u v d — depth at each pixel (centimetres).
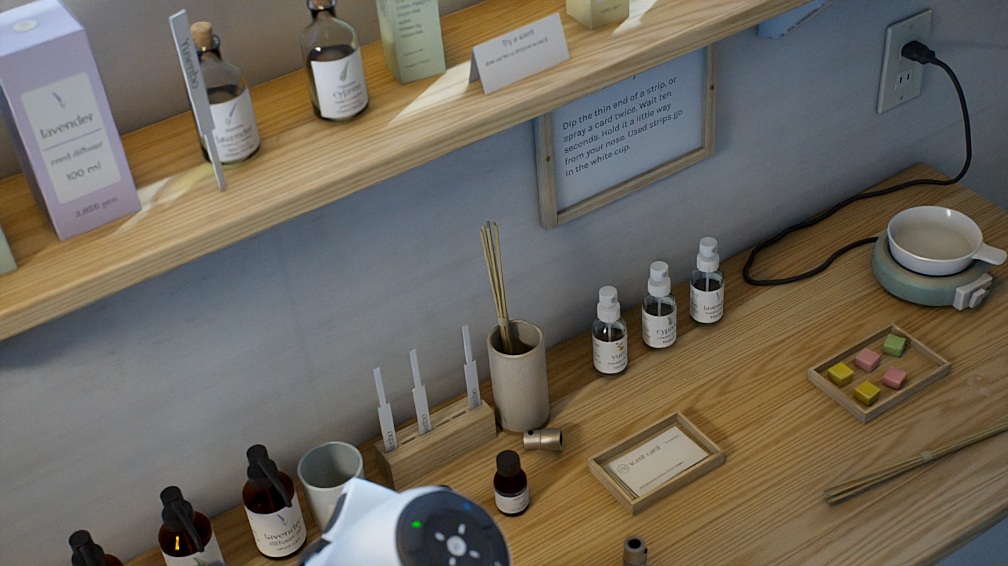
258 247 116.8
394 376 135.2
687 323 147.5
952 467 128.1
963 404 134.5
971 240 147.6
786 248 156.5
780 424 134.3
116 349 114.0
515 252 135.6
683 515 126.0
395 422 139.0
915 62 156.0
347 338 128.7
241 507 131.2
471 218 129.6
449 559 67.2
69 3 95.6
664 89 134.4
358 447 136.4
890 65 153.6
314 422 132.2
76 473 118.6
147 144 101.6
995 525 129.0
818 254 155.2
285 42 107.4
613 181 137.4
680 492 128.3
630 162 137.3
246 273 117.6
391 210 123.2
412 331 133.2
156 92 103.3
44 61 84.9
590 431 135.6
